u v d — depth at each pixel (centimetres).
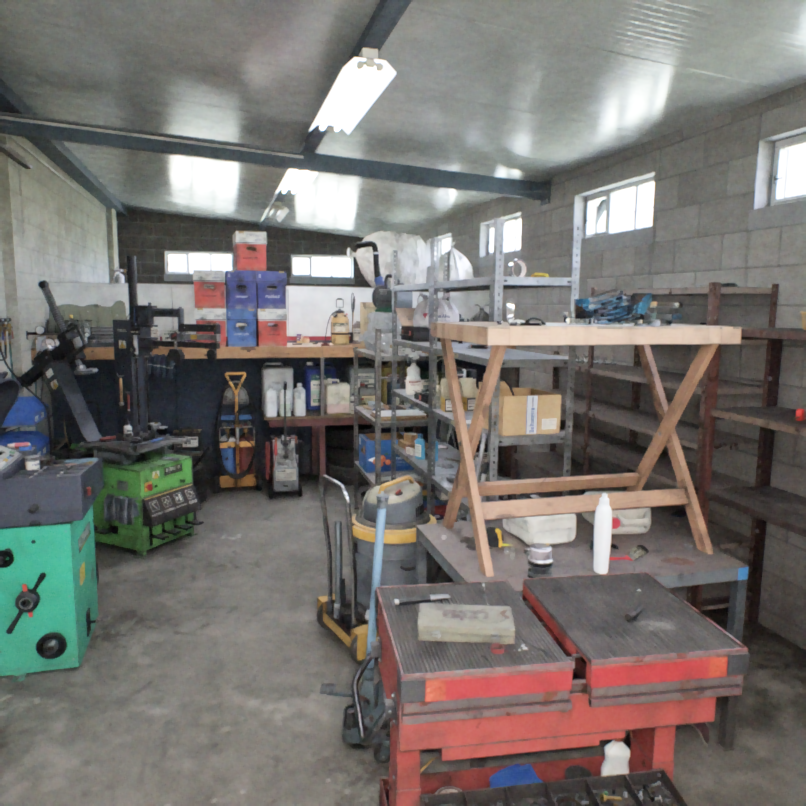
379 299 513.8
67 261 692.3
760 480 357.1
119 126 534.4
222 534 500.1
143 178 760.3
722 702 262.1
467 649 171.9
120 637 345.0
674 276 427.5
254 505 572.7
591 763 222.4
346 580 419.1
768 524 359.3
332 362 673.1
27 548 301.3
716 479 374.6
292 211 914.1
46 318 600.2
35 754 255.3
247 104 446.1
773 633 356.4
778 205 346.8
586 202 545.8
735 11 266.2
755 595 363.1
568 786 191.1
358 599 338.0
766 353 350.7
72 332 494.7
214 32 332.2
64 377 499.6
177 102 455.5
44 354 498.6
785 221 342.9
